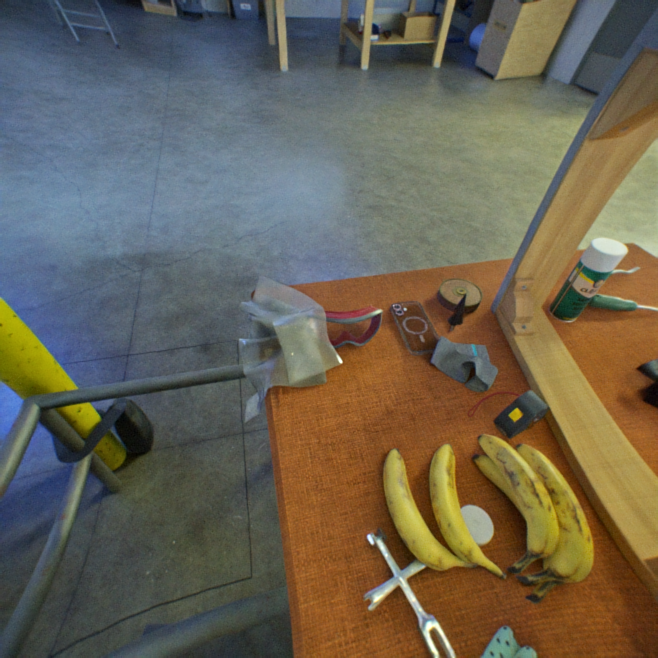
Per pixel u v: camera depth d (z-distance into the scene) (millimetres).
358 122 4117
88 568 1312
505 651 494
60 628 1235
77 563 1322
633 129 600
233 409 1714
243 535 1377
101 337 1968
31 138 3393
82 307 2105
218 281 2298
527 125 4201
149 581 1285
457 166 3488
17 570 1325
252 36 6315
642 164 3538
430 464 655
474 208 2998
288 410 713
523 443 689
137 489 1471
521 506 552
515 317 826
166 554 1333
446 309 917
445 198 3089
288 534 575
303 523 584
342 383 759
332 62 5604
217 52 5610
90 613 1246
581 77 4947
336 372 777
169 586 1276
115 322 2041
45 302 2119
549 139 3953
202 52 5552
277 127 3932
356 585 535
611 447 666
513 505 616
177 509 1428
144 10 6582
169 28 6157
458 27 7162
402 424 703
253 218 2781
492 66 5268
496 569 538
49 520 1405
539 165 3550
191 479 1502
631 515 597
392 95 4748
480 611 526
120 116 3889
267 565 1318
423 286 972
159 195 2933
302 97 4569
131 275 2300
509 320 848
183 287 2248
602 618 539
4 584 1308
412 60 5820
